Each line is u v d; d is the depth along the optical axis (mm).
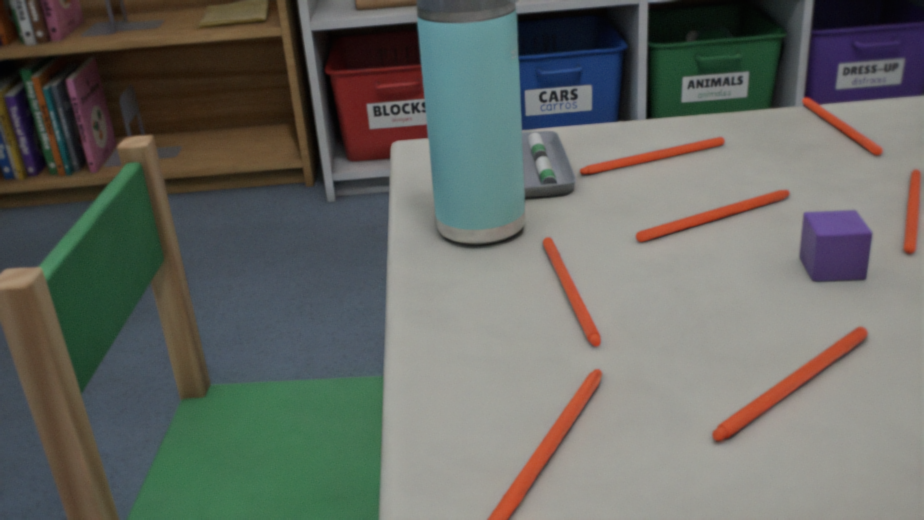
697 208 836
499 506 511
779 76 2227
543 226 826
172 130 2479
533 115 2176
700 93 2174
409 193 908
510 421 589
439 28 716
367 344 1645
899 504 504
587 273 747
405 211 872
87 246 766
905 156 904
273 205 2194
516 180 784
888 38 2135
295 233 2055
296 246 1999
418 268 774
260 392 1018
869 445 547
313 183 2277
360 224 2072
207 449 939
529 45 2393
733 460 544
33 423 1508
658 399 599
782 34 2114
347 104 2136
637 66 2093
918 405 576
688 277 731
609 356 644
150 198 911
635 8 2063
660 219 822
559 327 681
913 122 979
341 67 2341
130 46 2103
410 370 646
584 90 2153
